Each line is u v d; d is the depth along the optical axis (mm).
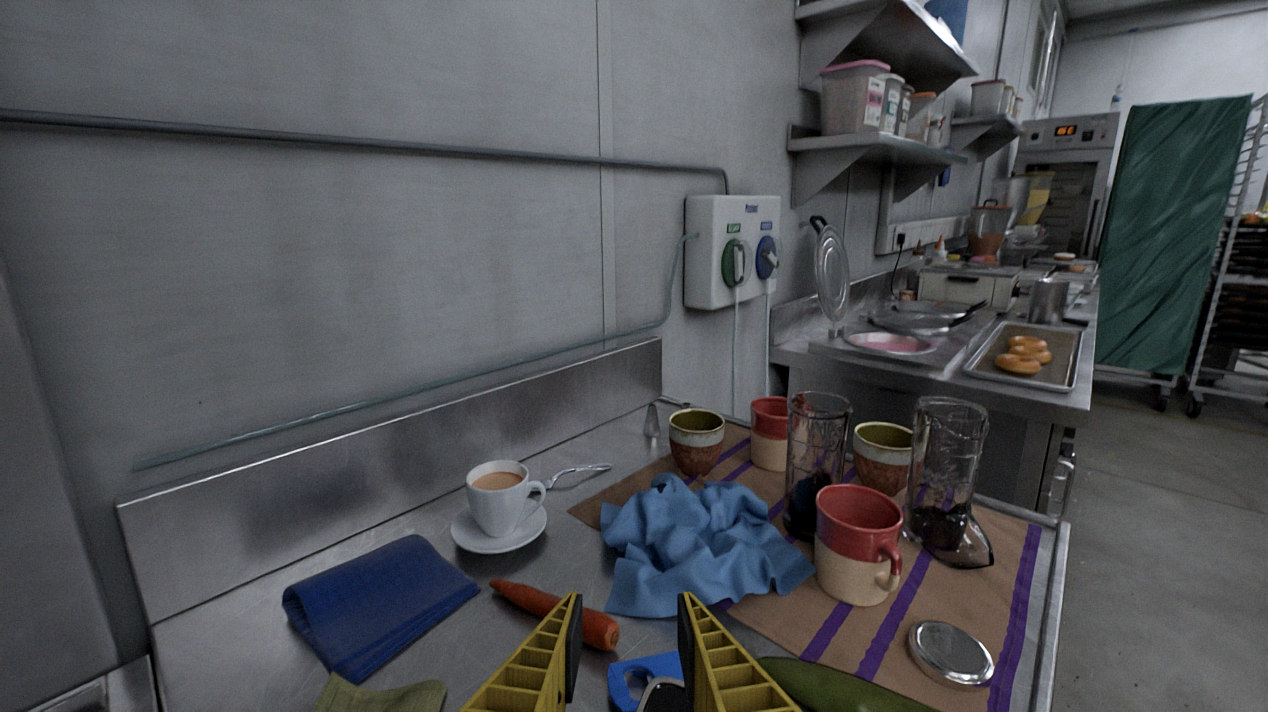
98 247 461
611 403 984
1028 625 504
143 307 490
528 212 801
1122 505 2471
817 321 1701
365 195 621
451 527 630
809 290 1656
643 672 451
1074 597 1903
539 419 855
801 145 1361
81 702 418
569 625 154
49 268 442
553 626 153
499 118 739
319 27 560
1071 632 1749
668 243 1074
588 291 923
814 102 1477
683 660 157
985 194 3780
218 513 541
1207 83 5261
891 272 2245
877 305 2067
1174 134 3275
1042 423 1088
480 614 525
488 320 777
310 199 579
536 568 590
